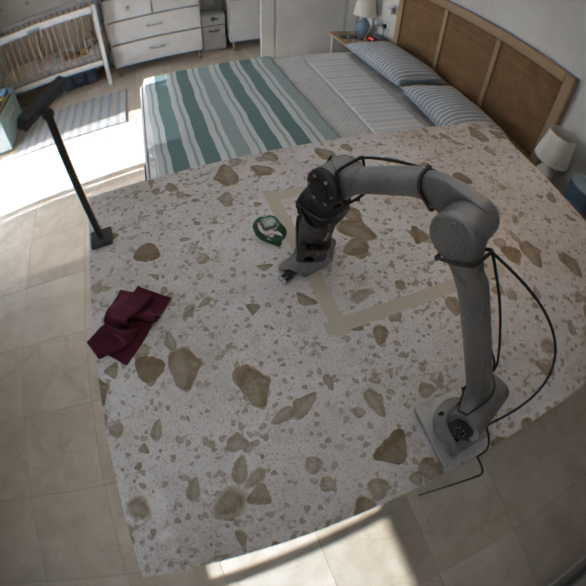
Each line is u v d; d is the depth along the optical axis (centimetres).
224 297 86.8
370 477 65.3
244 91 205.4
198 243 95.6
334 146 120.8
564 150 144.3
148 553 55.1
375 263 93.6
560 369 77.6
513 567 119.8
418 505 139.7
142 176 249.5
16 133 284.2
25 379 163.0
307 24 289.3
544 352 80.2
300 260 84.0
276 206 103.7
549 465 145.9
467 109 181.2
